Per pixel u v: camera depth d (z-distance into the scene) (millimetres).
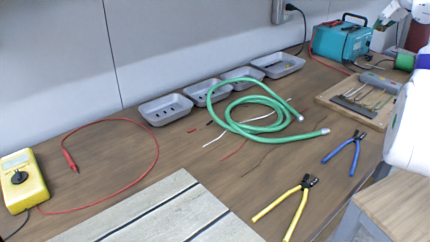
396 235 485
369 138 741
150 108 841
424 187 583
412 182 599
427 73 404
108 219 530
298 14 1293
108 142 737
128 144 730
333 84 1017
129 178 627
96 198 575
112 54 789
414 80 430
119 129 787
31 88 671
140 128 791
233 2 1000
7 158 617
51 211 541
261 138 726
